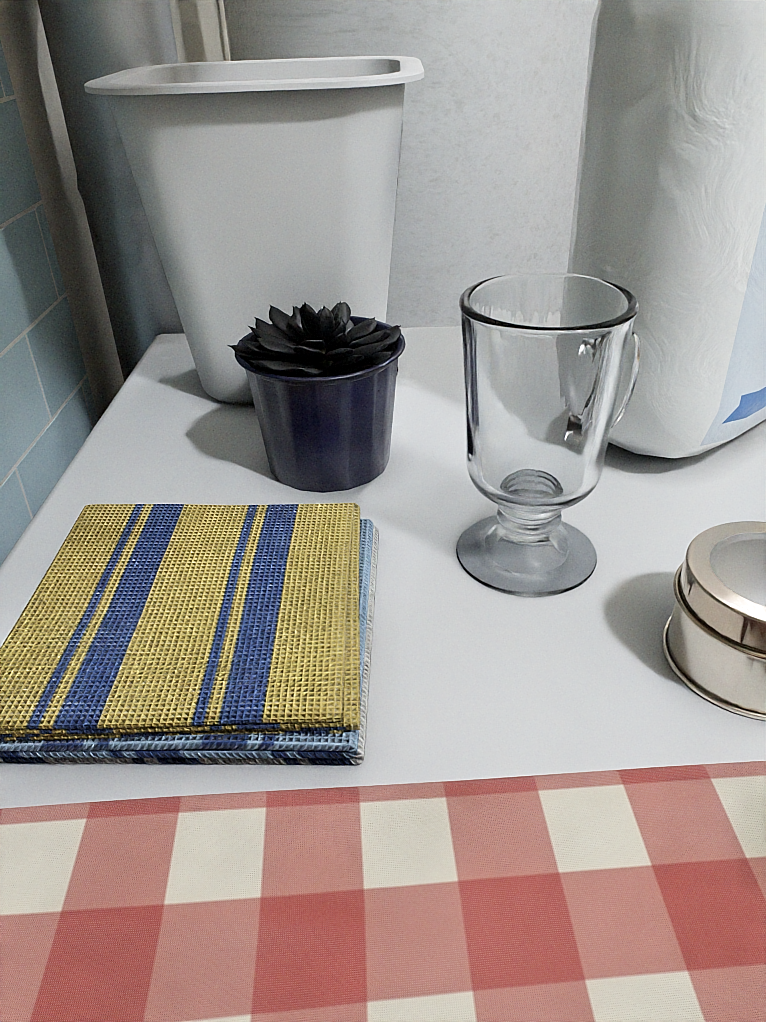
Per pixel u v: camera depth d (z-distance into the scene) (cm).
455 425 53.8
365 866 22.9
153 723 29.4
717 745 30.8
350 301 52.0
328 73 56.0
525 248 97.6
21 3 62.9
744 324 40.4
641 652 35.1
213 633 33.6
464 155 89.9
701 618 31.7
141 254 68.2
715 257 38.5
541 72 87.2
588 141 40.7
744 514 43.8
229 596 35.6
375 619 37.5
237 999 20.0
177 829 23.9
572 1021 19.4
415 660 35.2
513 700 33.0
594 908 21.7
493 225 94.8
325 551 38.2
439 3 81.7
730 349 40.9
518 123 89.1
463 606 38.1
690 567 32.4
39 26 66.0
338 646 32.4
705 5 33.7
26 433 62.0
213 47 129.3
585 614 37.4
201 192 47.4
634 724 31.8
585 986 20.1
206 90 42.9
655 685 33.5
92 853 23.4
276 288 51.3
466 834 23.6
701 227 37.8
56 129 68.9
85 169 65.5
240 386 56.0
